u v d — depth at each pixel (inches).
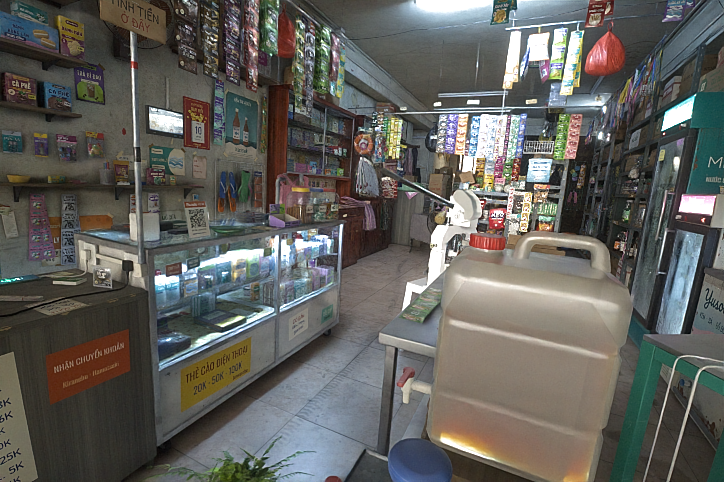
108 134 89.95
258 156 141.92
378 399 75.73
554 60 124.85
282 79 148.70
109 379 45.38
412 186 99.10
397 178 102.51
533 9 126.49
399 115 282.31
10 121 71.99
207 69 54.73
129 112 93.97
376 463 37.52
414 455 11.62
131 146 95.73
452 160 479.40
